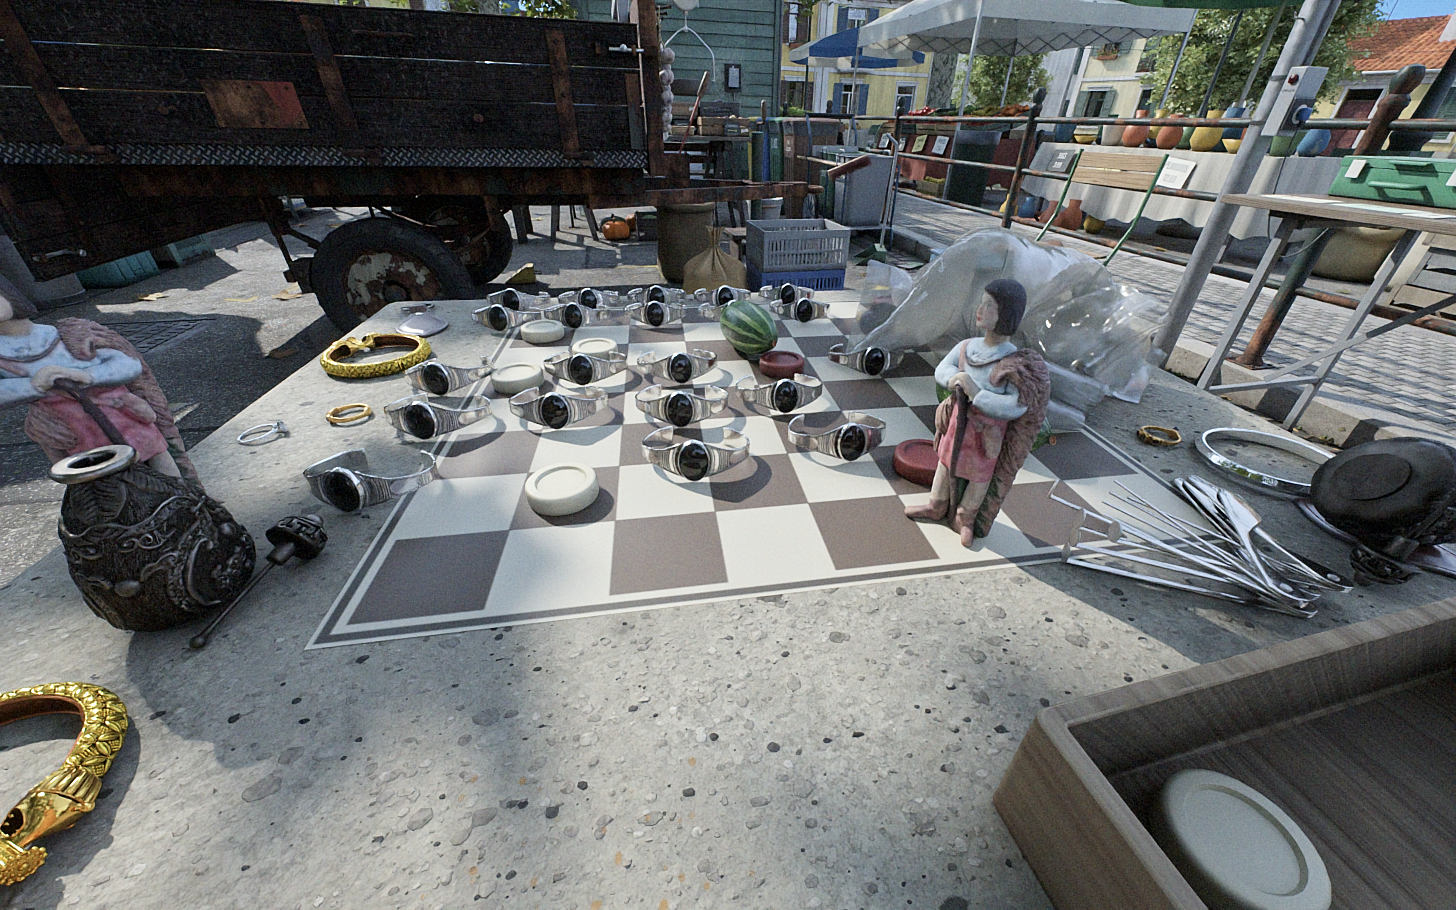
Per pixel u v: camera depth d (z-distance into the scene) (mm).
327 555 240
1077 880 127
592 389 369
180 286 3142
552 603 219
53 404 215
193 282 3219
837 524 266
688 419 339
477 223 2987
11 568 1227
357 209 5668
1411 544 225
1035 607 224
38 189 1731
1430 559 250
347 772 162
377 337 449
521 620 211
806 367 434
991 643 208
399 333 475
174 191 1958
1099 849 119
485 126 1792
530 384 382
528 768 164
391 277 2118
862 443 308
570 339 475
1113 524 231
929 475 292
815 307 523
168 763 163
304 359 2279
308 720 175
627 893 138
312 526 230
